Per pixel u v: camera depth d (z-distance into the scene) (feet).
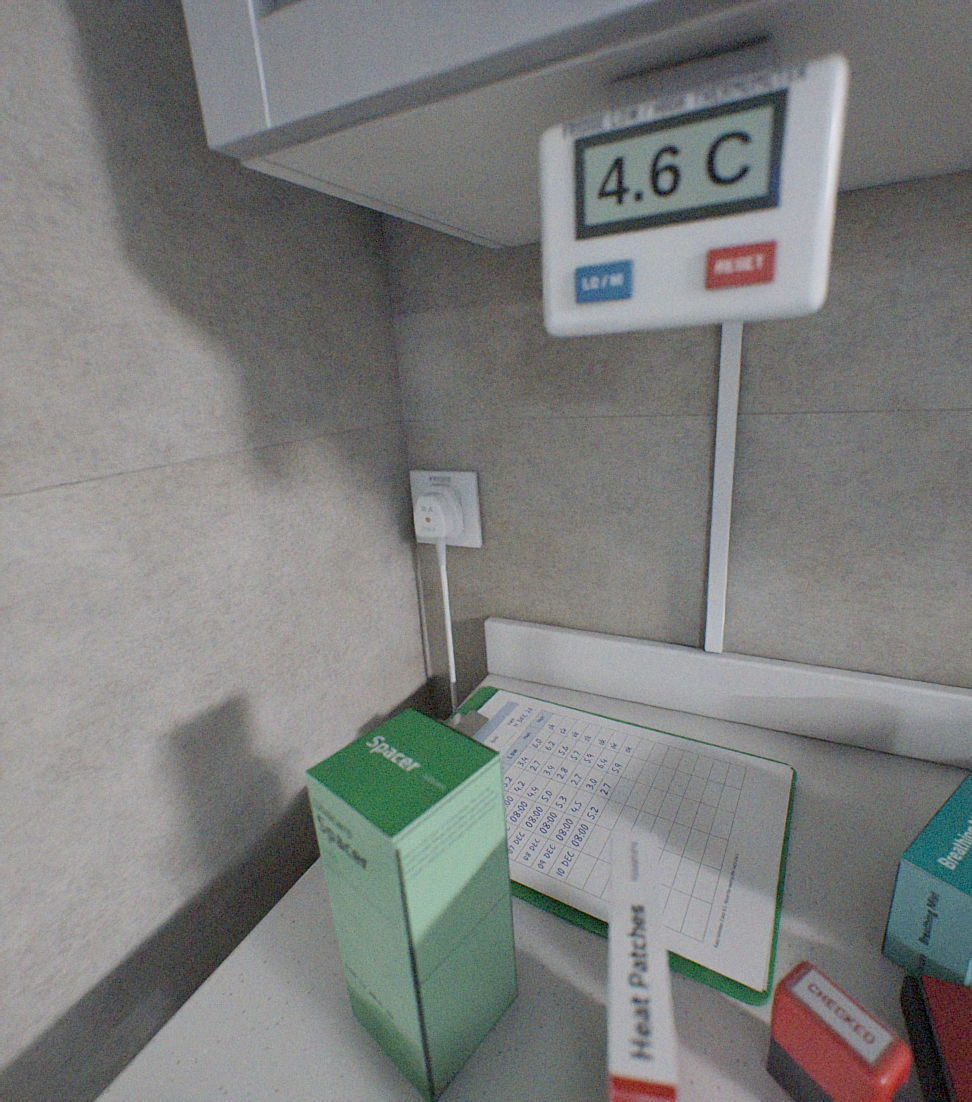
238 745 1.580
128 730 1.300
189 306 1.348
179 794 1.429
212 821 1.524
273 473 1.613
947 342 1.382
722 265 0.693
